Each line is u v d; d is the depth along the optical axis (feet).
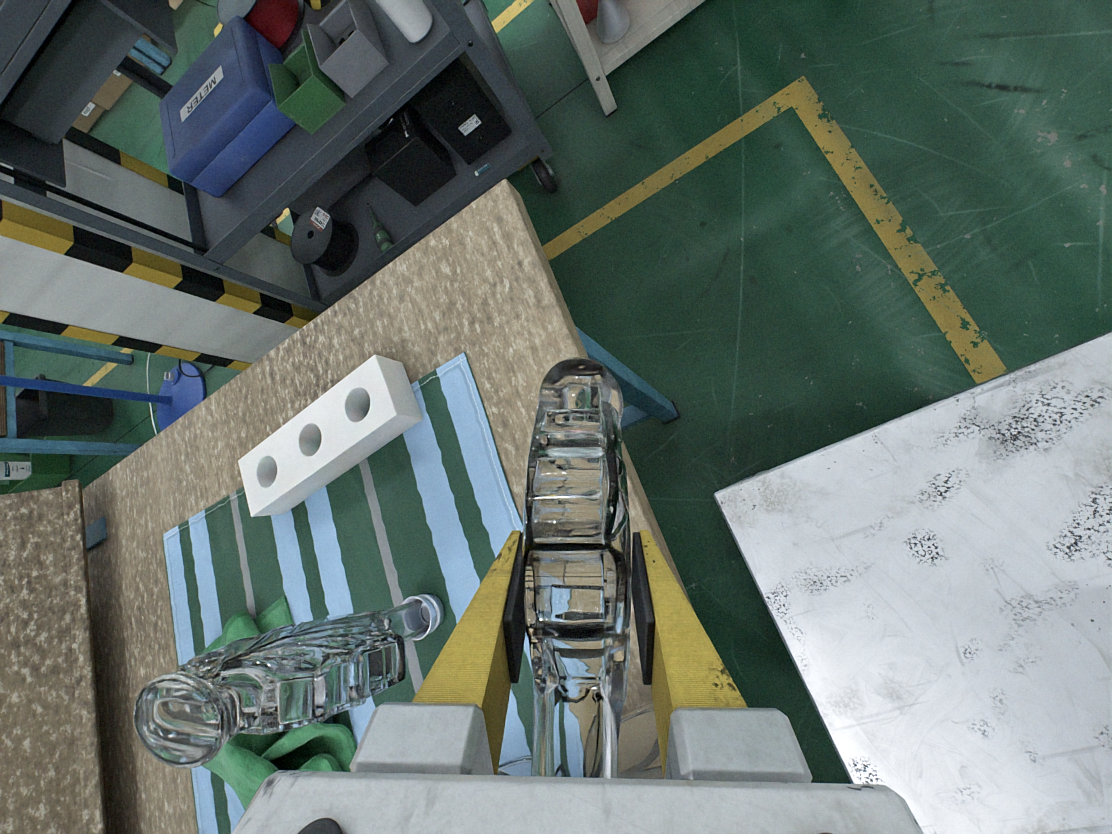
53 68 2.393
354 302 1.164
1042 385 0.734
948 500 0.767
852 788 0.183
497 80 2.902
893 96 3.046
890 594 0.785
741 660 3.049
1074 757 0.675
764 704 2.967
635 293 3.637
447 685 0.281
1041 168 2.690
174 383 5.977
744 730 0.238
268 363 1.278
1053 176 2.664
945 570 0.759
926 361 2.815
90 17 2.270
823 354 3.048
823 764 2.805
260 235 4.765
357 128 2.876
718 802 0.179
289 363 1.241
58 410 6.179
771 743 0.232
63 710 1.303
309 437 1.084
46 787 1.231
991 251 2.743
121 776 1.347
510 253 0.983
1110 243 2.533
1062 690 0.687
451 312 1.032
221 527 1.279
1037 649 0.703
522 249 0.972
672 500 3.345
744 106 3.445
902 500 0.792
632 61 3.875
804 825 0.171
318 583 1.104
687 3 3.265
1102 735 0.666
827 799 0.178
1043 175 2.683
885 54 3.093
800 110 3.276
